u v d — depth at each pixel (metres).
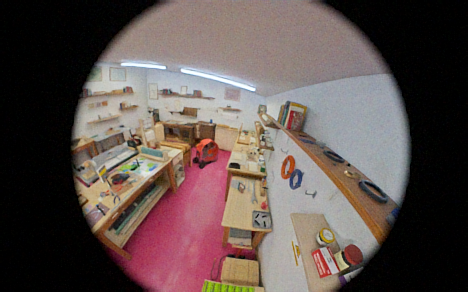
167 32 0.487
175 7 0.255
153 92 3.672
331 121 0.541
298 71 0.645
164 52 0.974
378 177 0.250
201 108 3.862
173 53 0.987
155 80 3.468
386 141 0.235
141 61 1.734
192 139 3.844
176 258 1.080
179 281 0.841
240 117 3.895
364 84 0.319
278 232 0.904
